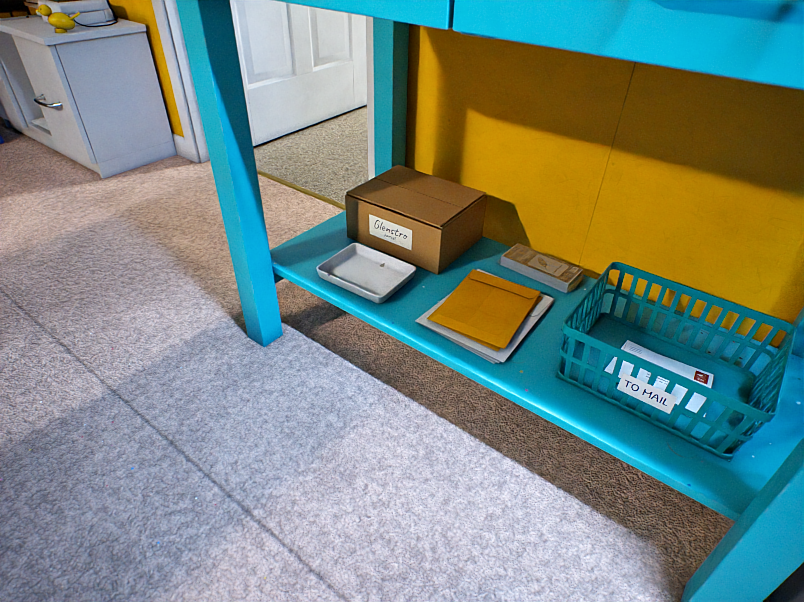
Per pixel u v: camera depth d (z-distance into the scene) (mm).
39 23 1760
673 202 1014
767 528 596
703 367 900
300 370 1147
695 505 910
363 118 2515
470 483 933
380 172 1359
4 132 2240
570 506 902
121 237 1575
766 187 906
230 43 837
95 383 1100
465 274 1114
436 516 881
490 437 1015
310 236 1223
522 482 937
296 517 872
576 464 971
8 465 937
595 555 834
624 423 800
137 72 1850
